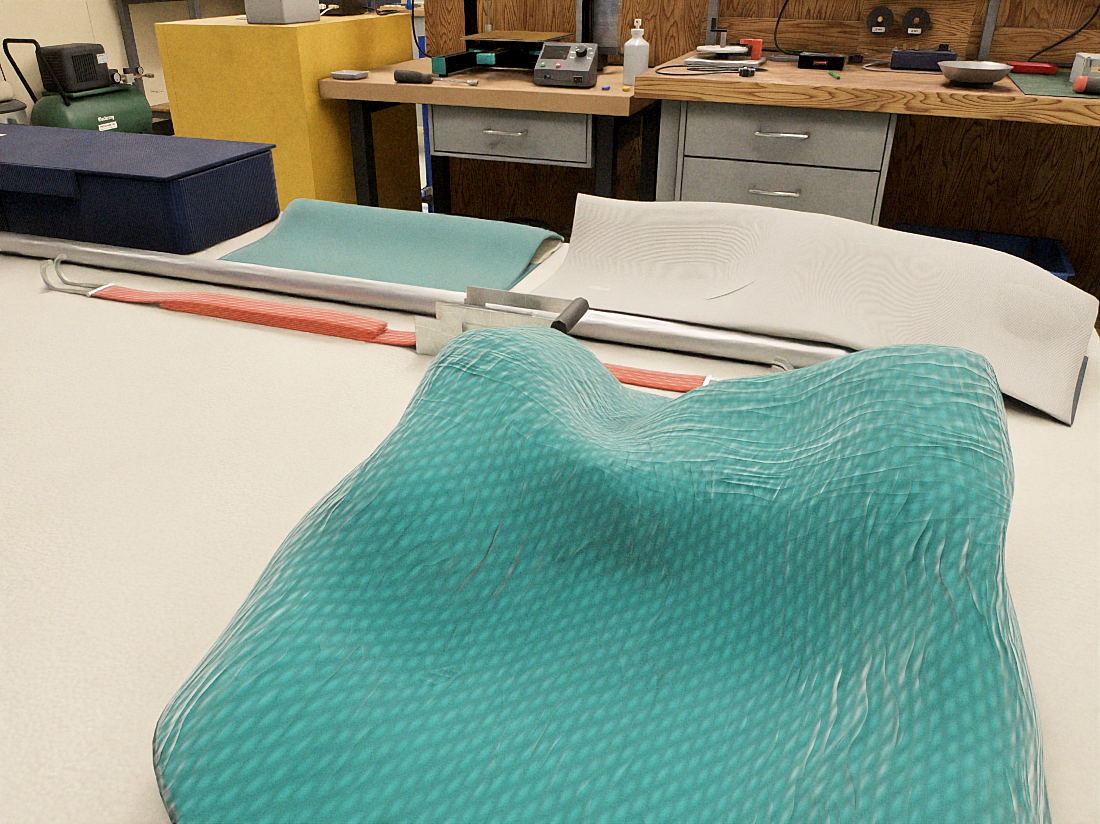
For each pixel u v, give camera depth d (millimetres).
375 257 836
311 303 734
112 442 524
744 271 720
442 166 2758
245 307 696
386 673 321
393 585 341
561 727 313
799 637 332
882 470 334
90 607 391
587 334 658
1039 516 457
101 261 804
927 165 2357
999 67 1716
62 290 758
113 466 499
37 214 884
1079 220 2284
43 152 907
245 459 507
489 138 2157
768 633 340
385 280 780
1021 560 423
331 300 738
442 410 385
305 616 323
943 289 611
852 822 252
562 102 2022
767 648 336
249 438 529
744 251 738
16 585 404
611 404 453
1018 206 2322
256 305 700
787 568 343
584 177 2718
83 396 578
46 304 731
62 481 485
